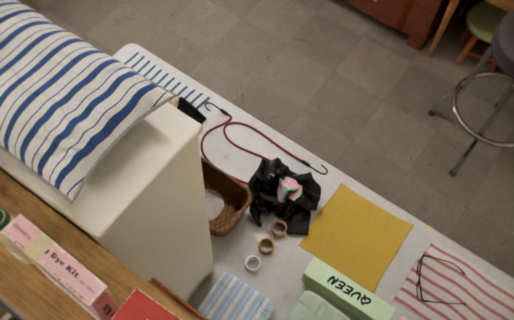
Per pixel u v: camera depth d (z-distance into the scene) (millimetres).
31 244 667
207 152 1830
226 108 1918
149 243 1073
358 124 2786
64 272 651
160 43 3009
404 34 3089
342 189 1775
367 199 1761
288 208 1694
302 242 1683
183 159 989
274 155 1831
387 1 2911
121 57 2015
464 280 1639
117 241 941
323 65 2966
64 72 875
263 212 1729
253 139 1860
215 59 2965
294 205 1704
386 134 2761
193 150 1005
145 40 3016
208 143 1847
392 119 2806
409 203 2577
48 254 662
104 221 866
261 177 1739
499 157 2713
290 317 1522
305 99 2853
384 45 3046
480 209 2572
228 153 1830
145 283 840
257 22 3104
